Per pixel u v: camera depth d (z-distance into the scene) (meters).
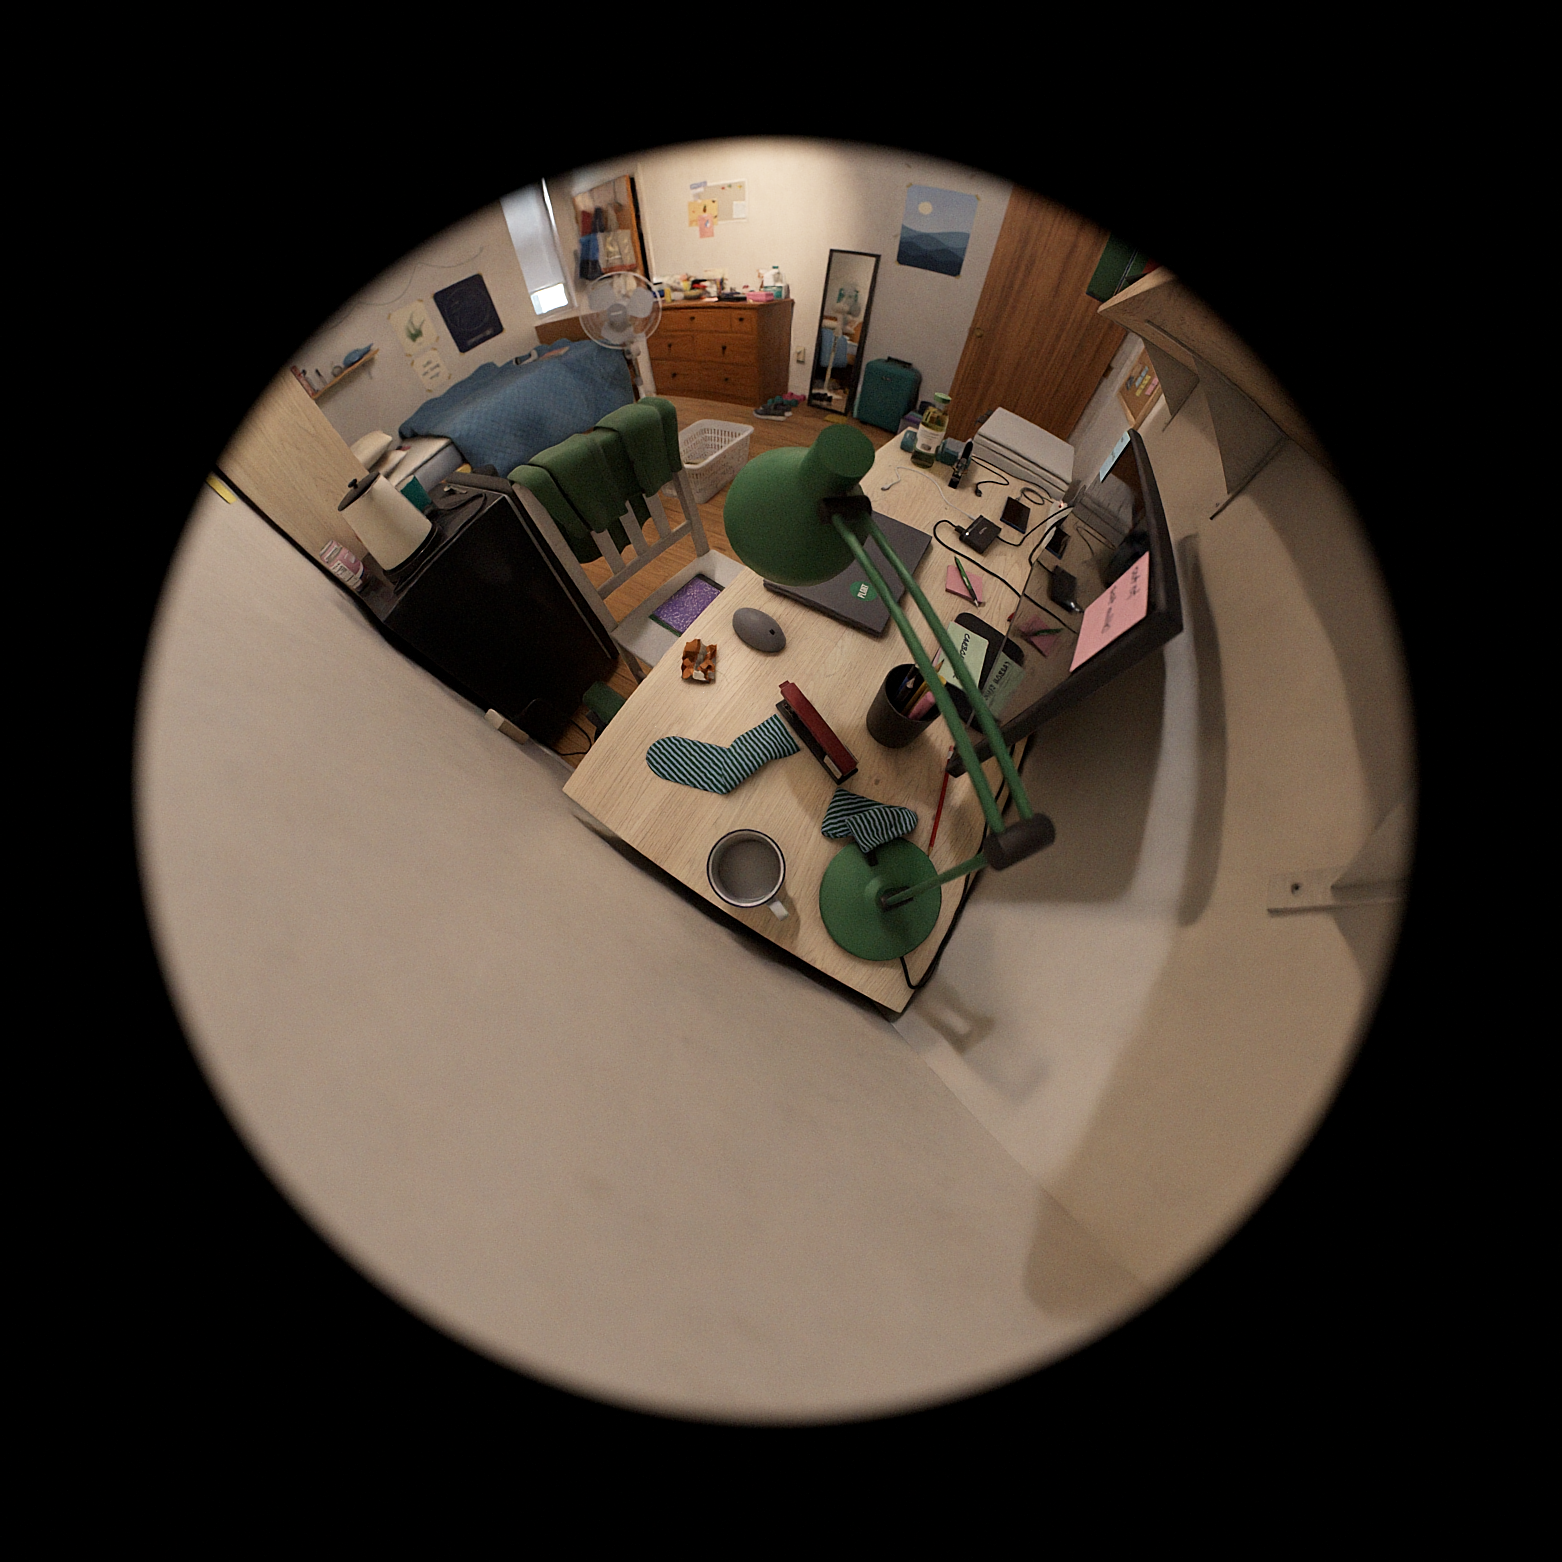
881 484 0.699
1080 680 0.199
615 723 0.527
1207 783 0.177
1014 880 0.401
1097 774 0.335
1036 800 0.447
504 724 0.779
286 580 0.209
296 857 0.063
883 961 0.447
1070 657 0.220
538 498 0.504
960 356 1.314
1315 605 0.082
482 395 1.035
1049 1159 0.131
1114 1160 0.095
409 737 0.249
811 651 0.563
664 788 0.502
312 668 0.158
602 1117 0.080
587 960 0.173
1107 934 0.219
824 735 0.479
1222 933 0.120
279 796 0.069
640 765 0.510
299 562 0.328
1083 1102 0.143
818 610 0.585
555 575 0.877
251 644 0.090
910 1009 0.440
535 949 0.147
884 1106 0.185
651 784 0.503
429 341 0.751
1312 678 0.089
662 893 0.455
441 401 1.053
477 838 0.205
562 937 0.177
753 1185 0.081
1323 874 0.063
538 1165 0.051
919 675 0.461
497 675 0.878
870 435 1.954
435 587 0.567
